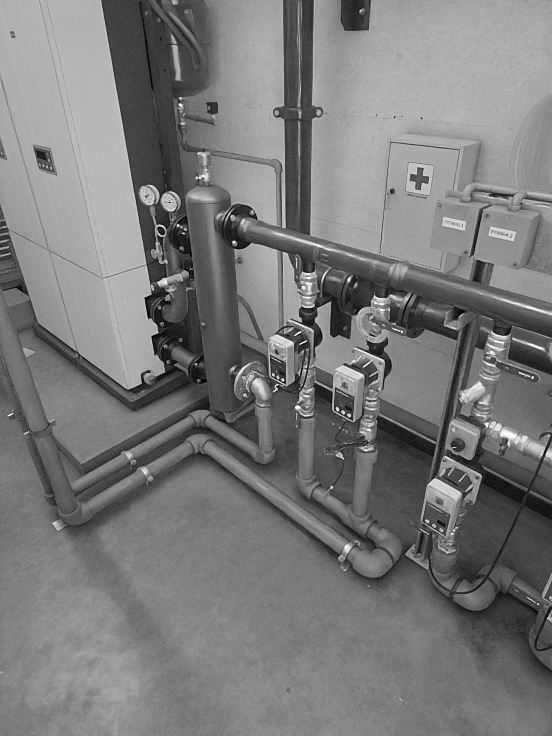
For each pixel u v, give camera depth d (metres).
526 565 1.891
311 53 1.859
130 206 2.206
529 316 1.137
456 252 1.230
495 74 1.569
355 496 1.893
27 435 1.739
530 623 1.701
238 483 2.273
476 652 1.623
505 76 1.552
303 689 1.535
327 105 2.044
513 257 1.136
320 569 1.889
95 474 2.200
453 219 1.201
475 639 1.658
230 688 1.540
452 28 1.603
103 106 1.966
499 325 1.209
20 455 2.454
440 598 1.782
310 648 1.640
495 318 1.205
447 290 1.259
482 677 1.558
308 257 1.560
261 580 1.854
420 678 1.557
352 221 2.189
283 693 1.526
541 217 1.117
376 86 1.863
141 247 2.322
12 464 2.400
